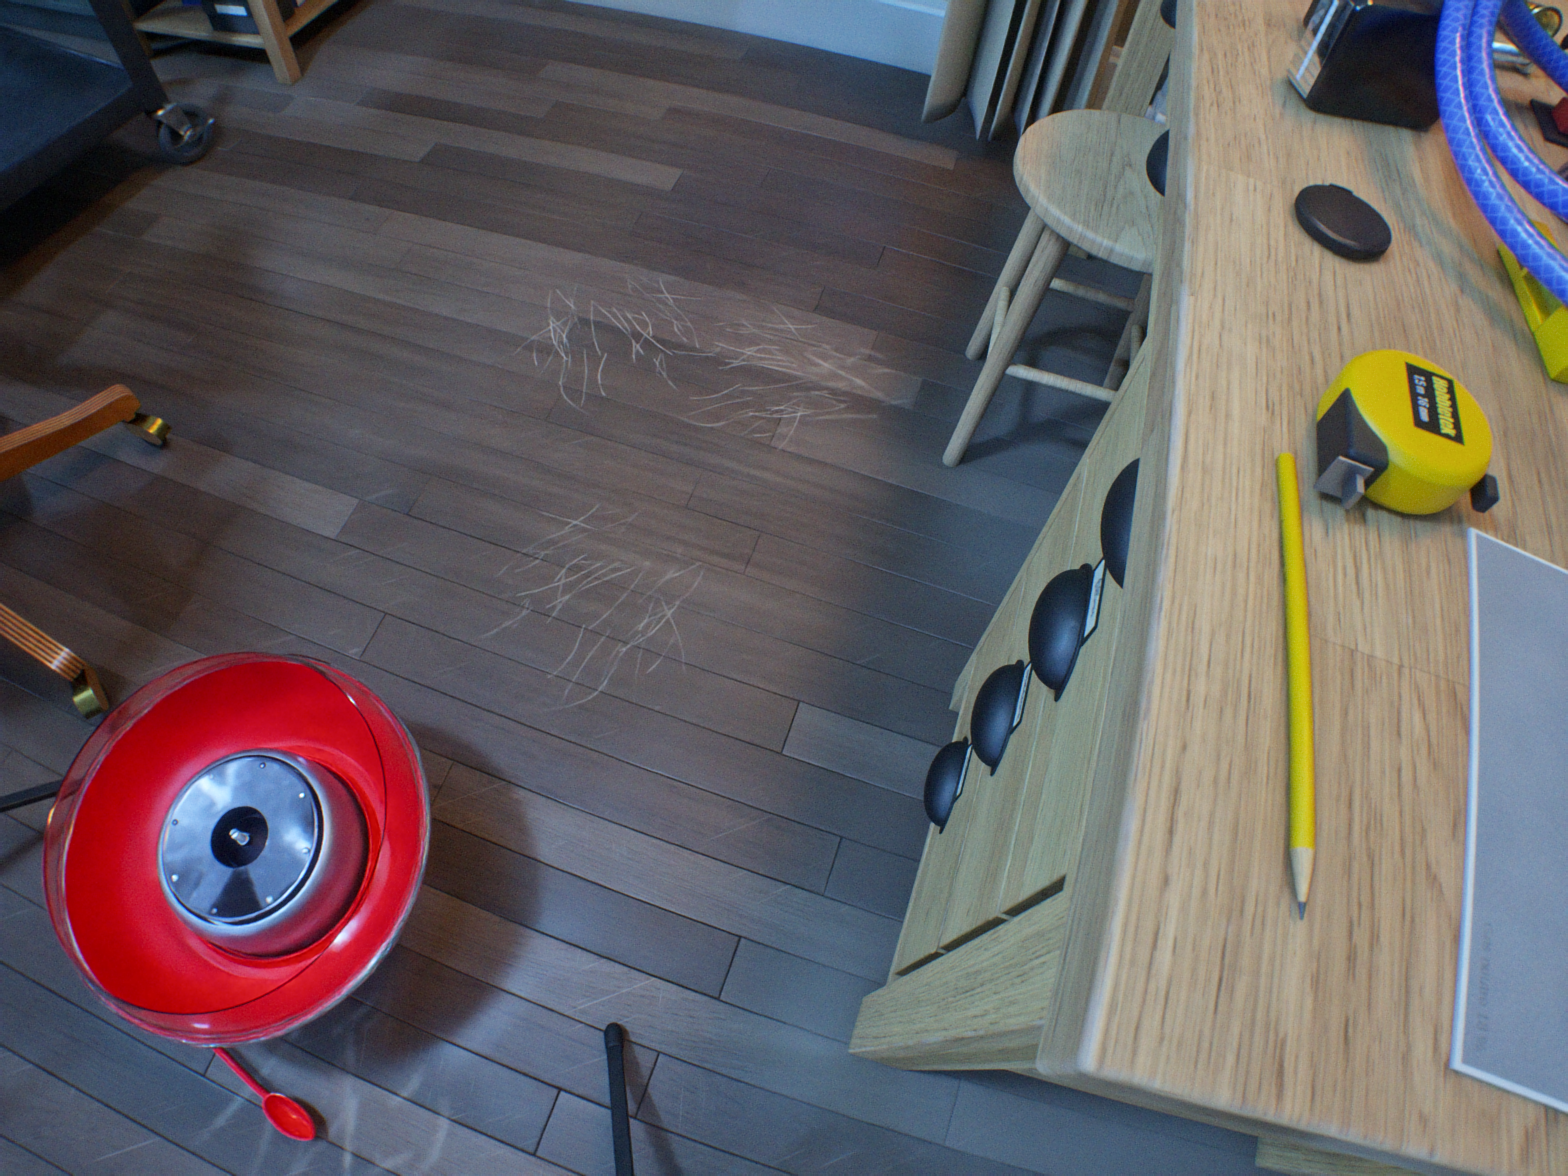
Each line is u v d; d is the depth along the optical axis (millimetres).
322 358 1325
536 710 1063
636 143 1648
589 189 1566
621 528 1201
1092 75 1479
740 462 1269
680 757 1047
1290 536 287
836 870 991
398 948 910
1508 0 400
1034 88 1516
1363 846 239
